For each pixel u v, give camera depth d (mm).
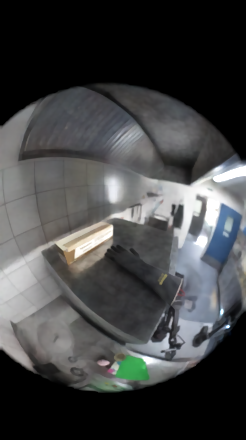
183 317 974
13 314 338
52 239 603
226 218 1178
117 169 882
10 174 233
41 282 592
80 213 733
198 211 2698
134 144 539
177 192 2199
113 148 534
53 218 564
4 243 322
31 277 513
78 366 183
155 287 314
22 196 351
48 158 367
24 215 398
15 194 311
